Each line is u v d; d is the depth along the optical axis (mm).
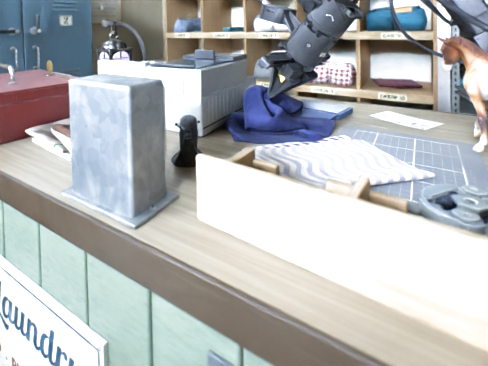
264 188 258
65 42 1767
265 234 259
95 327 354
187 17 2715
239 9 2610
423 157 423
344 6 435
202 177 297
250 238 268
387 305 206
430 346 182
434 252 190
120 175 308
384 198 285
